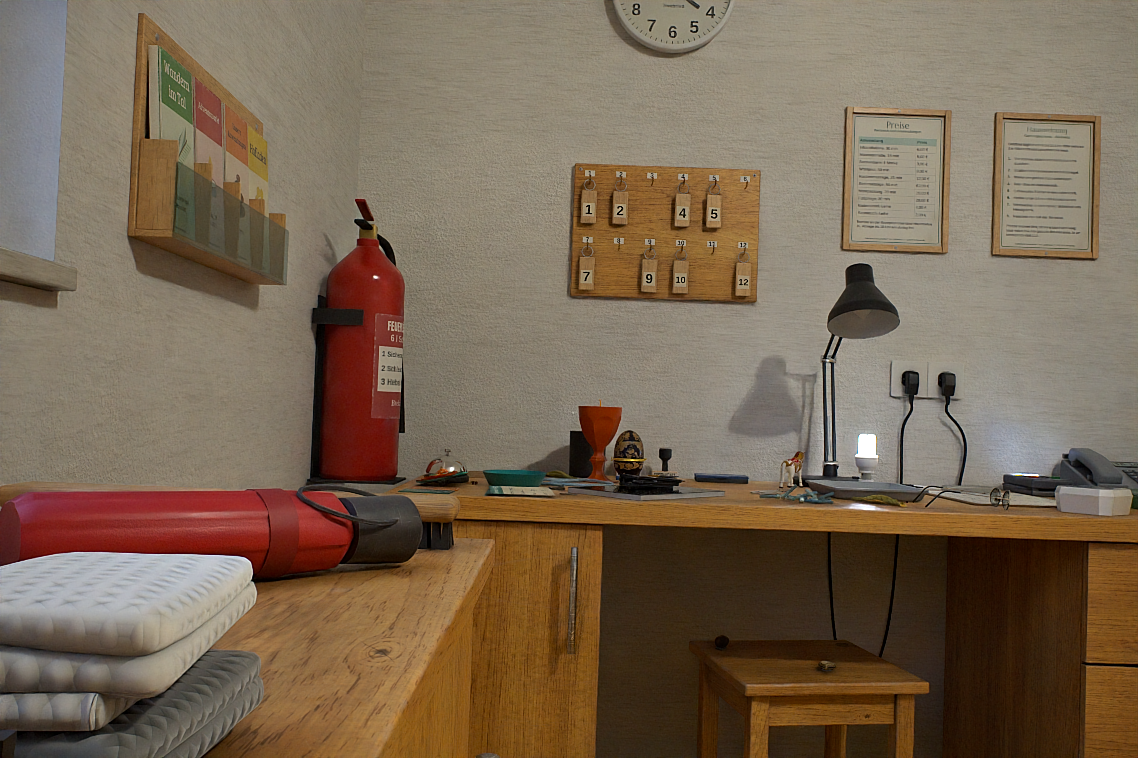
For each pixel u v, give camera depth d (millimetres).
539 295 2394
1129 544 1731
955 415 2391
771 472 2385
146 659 248
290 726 347
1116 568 1730
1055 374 2395
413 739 520
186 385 1370
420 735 546
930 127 2407
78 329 1064
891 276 2400
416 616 533
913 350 2395
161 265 1273
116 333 1153
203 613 279
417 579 645
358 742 334
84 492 549
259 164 1578
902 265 2401
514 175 2402
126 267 1173
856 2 2419
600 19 2414
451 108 2406
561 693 1719
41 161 1012
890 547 2381
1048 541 1871
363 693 390
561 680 1720
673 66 2412
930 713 2370
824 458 2271
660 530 2380
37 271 930
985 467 2388
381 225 2397
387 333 2037
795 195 2404
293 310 1884
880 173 2403
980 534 1715
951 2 2420
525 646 1721
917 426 2390
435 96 2407
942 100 2413
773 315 2396
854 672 1909
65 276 982
